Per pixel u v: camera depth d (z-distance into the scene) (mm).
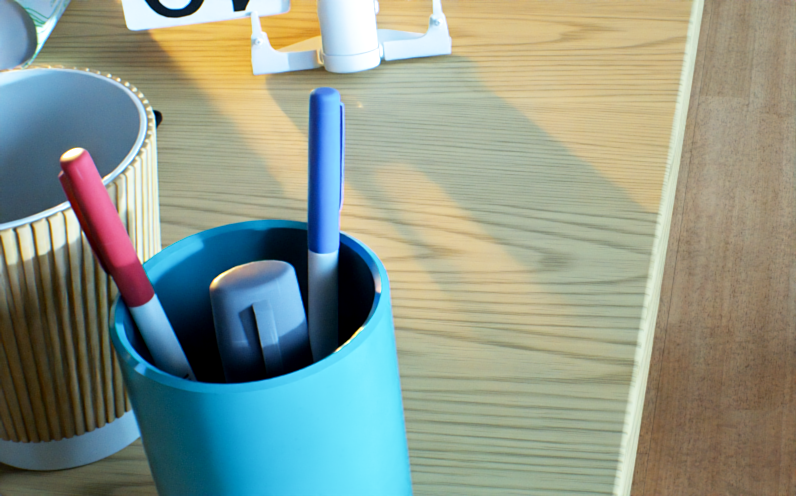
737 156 2056
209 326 501
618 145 711
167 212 669
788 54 2266
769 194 1988
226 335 443
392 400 474
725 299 1821
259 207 672
